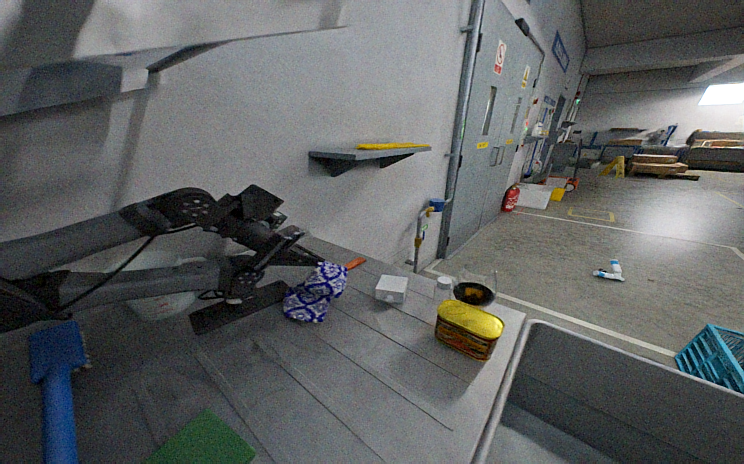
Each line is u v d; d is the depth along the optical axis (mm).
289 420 323
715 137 6681
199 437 297
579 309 1505
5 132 380
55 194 436
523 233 2608
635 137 7560
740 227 2761
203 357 411
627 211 3304
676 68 6592
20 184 406
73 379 376
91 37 111
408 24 967
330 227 994
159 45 127
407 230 1520
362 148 848
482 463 282
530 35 2084
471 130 1628
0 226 404
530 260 2070
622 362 427
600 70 5174
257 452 291
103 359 409
